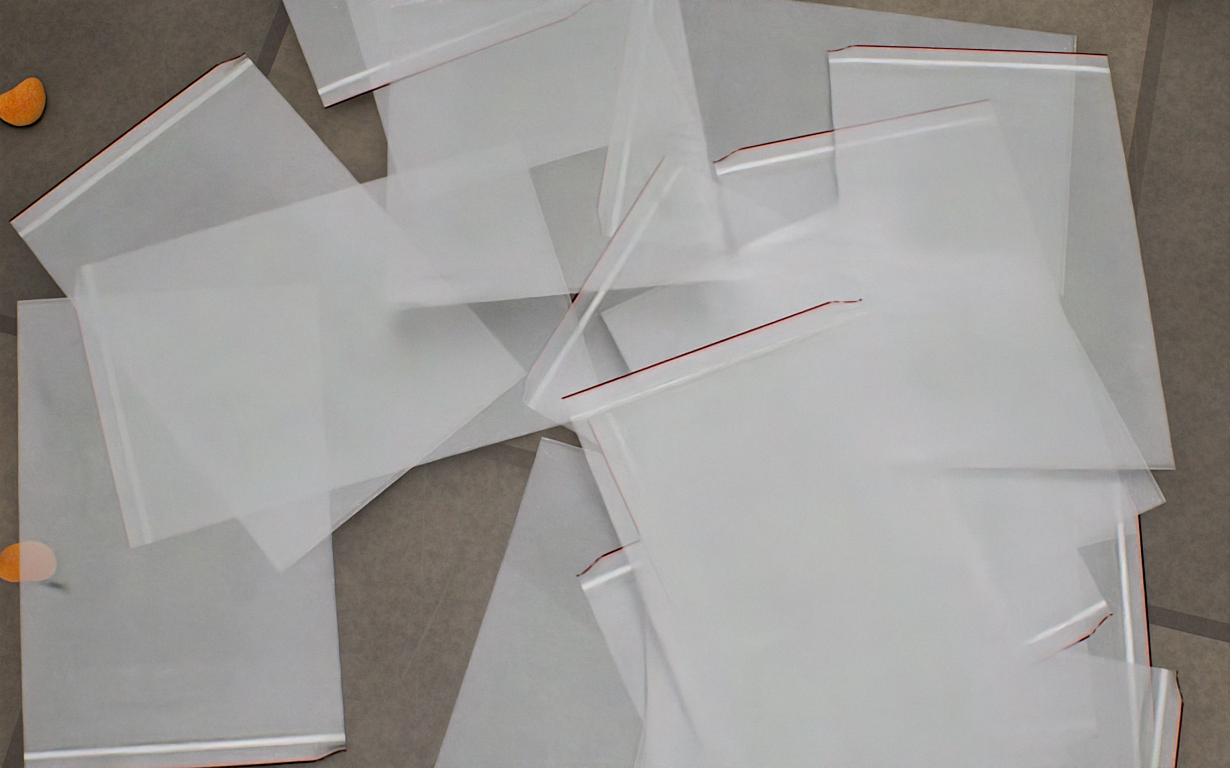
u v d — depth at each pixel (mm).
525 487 573
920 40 626
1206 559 561
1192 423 577
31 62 629
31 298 598
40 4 638
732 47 626
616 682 551
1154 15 629
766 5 632
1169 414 578
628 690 550
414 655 555
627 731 546
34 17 636
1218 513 566
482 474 575
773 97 619
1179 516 566
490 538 567
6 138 619
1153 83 620
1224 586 558
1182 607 556
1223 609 556
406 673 553
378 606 560
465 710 549
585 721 547
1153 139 612
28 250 604
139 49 630
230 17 634
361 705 550
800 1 632
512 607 560
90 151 616
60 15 636
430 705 549
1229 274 595
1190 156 610
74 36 633
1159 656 551
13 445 580
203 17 634
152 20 634
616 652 554
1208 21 628
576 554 565
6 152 617
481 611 559
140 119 620
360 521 570
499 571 564
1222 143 612
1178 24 628
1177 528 565
